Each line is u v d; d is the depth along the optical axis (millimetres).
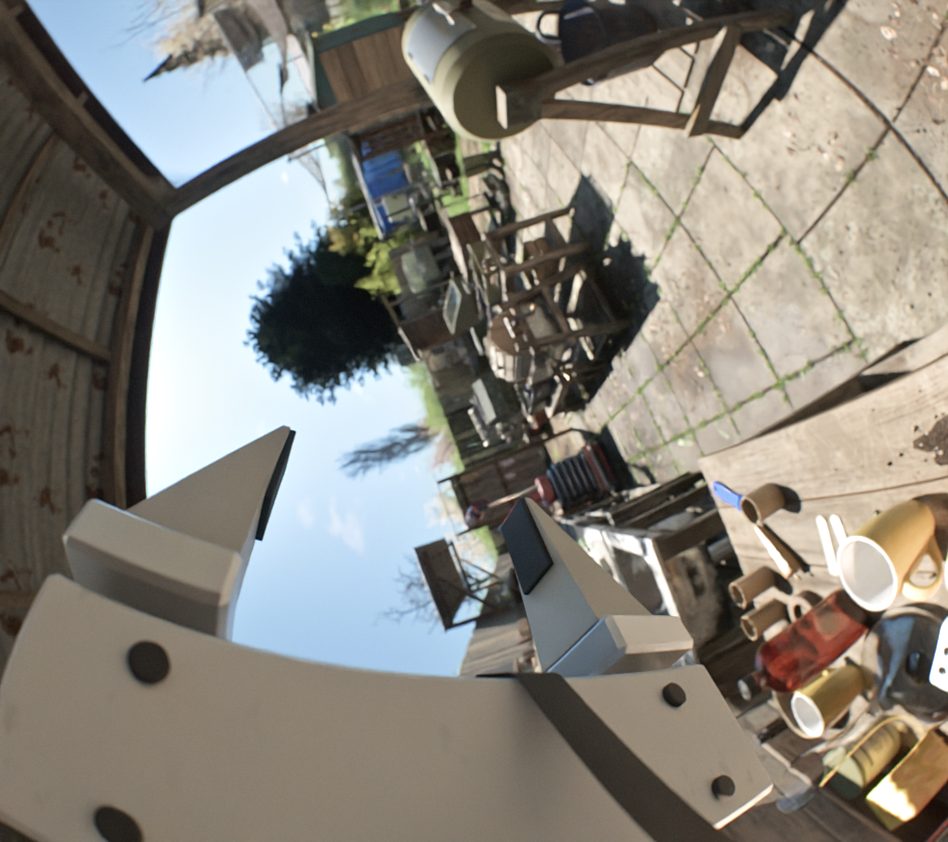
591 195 2301
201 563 53
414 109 2695
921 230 547
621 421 3447
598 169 2068
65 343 903
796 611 504
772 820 317
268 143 1245
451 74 708
